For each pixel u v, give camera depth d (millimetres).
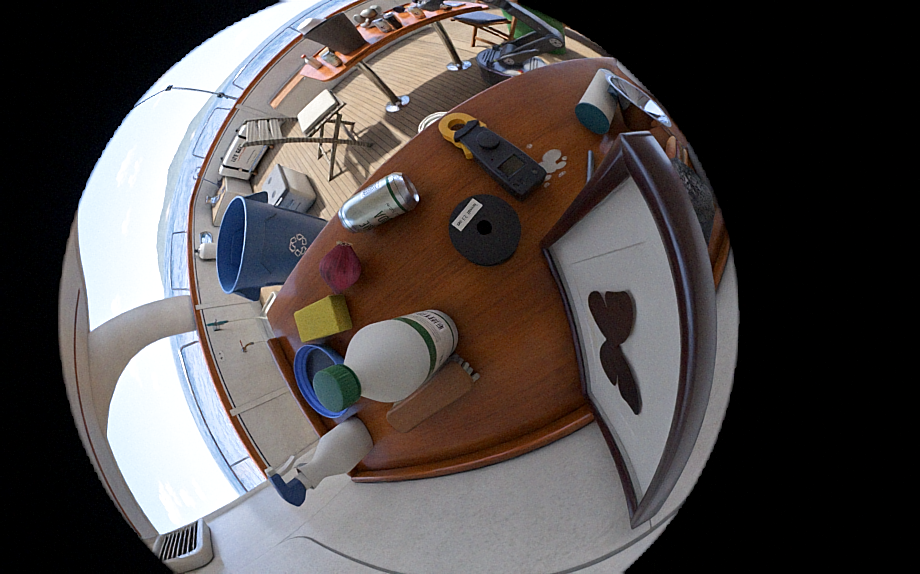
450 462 335
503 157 210
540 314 254
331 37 267
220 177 1839
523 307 265
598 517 64
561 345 244
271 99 1237
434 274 318
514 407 287
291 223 1122
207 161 1441
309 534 260
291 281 481
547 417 261
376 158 1263
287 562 154
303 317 412
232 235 1156
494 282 279
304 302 466
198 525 203
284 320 519
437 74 865
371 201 276
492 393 302
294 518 341
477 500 220
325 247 412
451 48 546
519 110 190
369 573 129
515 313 271
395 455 416
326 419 506
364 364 165
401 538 201
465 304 304
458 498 246
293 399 1936
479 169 255
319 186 1544
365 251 368
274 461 1389
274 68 799
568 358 240
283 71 919
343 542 220
